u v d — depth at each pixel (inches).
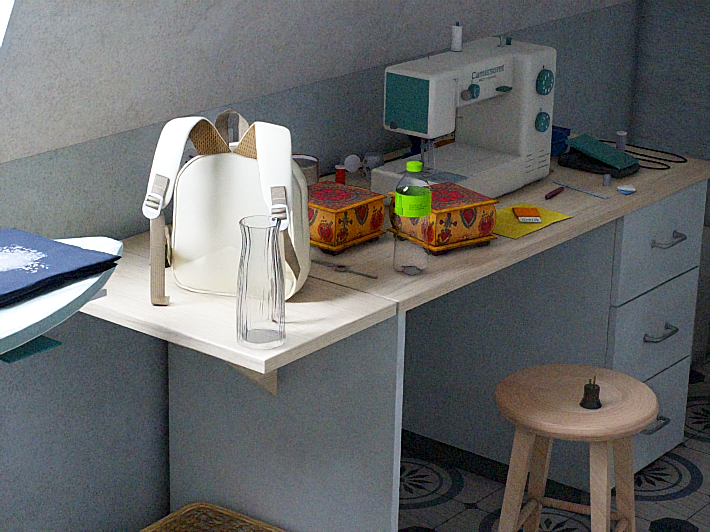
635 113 189.84
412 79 133.93
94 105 123.62
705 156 185.81
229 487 136.16
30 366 126.22
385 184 138.15
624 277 146.02
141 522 139.92
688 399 178.68
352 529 128.93
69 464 131.76
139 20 121.16
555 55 143.81
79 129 124.12
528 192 143.97
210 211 116.71
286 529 133.32
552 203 141.19
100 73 121.71
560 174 149.32
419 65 136.02
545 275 149.79
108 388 133.33
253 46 134.40
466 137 146.30
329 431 127.95
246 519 134.68
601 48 181.70
